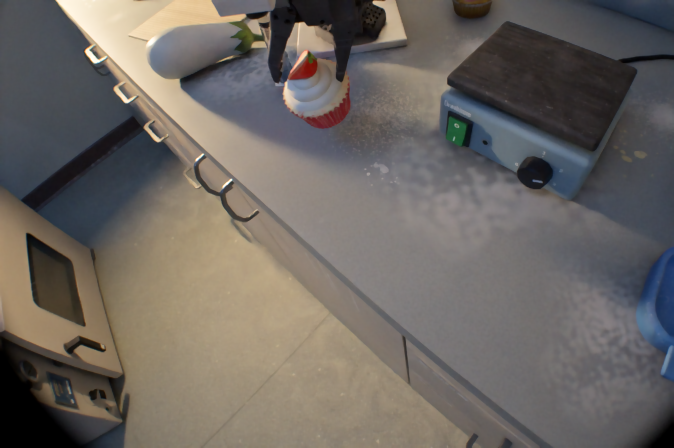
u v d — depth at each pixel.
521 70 0.326
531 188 0.320
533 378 0.247
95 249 1.403
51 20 1.303
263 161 0.412
